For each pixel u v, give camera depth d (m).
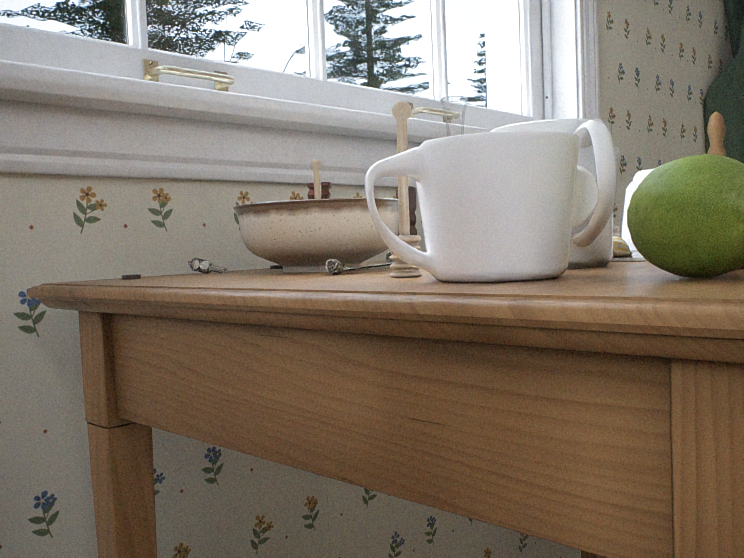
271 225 0.593
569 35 1.383
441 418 0.361
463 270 0.370
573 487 0.312
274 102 0.813
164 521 0.768
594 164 0.478
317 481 0.921
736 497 0.258
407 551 1.046
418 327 0.327
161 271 0.763
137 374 0.573
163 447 0.766
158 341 0.547
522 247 0.361
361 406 0.400
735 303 0.233
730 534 0.260
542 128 0.473
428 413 0.366
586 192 0.405
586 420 0.306
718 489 0.262
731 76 1.863
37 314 0.673
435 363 0.361
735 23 1.920
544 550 1.313
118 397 0.598
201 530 0.800
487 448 0.342
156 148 0.742
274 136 0.850
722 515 0.261
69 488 0.696
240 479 0.837
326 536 0.933
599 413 0.302
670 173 0.327
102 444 0.604
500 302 0.290
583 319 0.262
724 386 0.258
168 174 0.757
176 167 0.762
